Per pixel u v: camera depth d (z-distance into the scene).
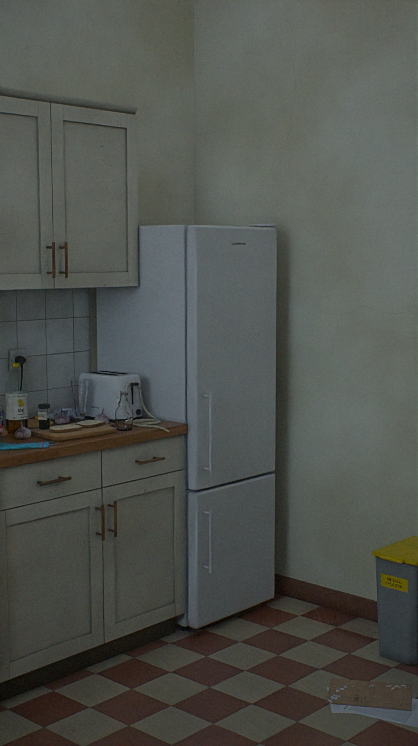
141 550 3.924
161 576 4.020
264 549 4.399
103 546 3.761
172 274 4.019
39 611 3.566
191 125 4.761
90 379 4.095
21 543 3.482
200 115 4.743
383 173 4.092
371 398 4.228
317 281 4.365
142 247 4.123
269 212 4.512
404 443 4.138
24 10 4.003
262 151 4.509
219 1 4.602
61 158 3.795
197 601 4.097
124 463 3.808
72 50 4.197
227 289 4.081
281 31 4.378
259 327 4.252
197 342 3.973
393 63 4.016
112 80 4.373
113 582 3.814
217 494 4.135
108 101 4.366
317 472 4.458
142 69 4.499
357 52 4.125
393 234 4.086
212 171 4.723
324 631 4.194
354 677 3.736
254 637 4.129
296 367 4.486
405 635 3.832
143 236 4.113
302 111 4.340
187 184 4.772
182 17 4.660
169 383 4.086
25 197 3.696
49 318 4.210
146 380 4.177
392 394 4.156
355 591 4.373
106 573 3.783
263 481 4.356
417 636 3.826
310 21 4.270
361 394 4.261
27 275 3.721
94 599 3.748
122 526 3.837
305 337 4.437
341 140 4.217
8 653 3.468
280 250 4.489
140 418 4.108
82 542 3.692
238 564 4.273
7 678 3.473
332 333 4.335
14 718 3.407
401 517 4.179
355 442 4.304
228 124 4.630
